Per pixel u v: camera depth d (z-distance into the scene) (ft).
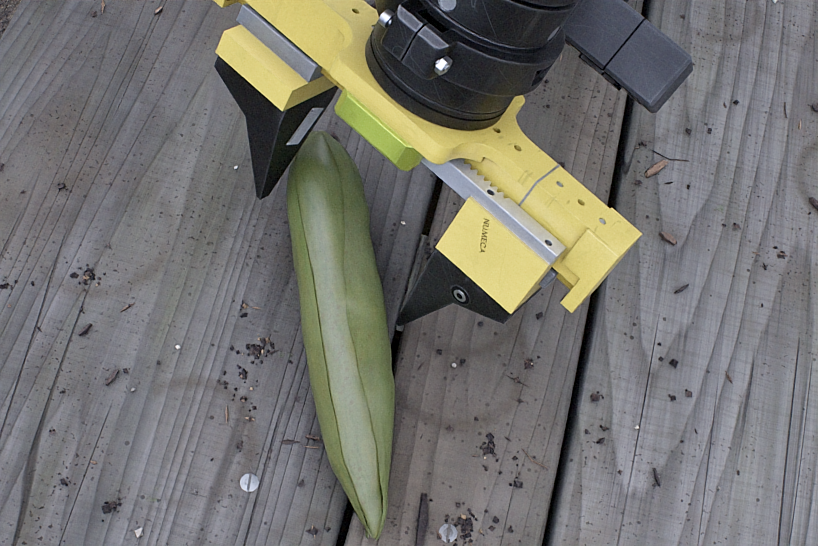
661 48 1.397
